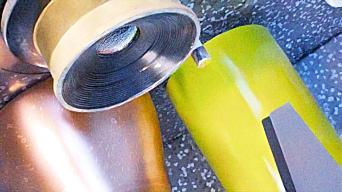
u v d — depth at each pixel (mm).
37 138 279
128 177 282
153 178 290
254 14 336
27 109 282
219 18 322
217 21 323
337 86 404
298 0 348
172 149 418
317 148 111
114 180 279
